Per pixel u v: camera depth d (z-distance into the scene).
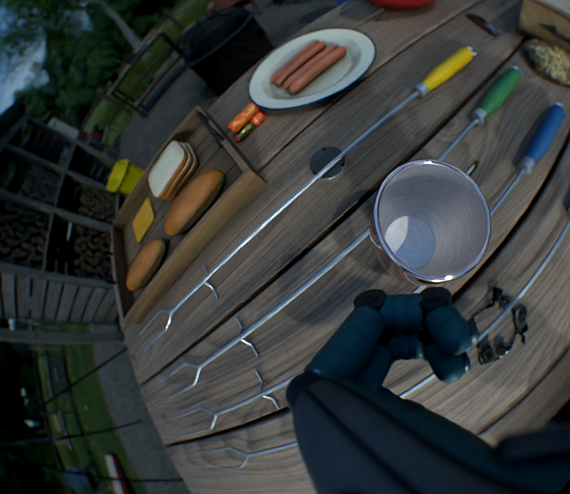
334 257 0.245
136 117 3.407
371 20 0.310
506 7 0.153
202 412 0.274
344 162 0.254
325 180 0.266
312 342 0.231
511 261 0.150
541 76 0.133
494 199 0.170
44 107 19.826
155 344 0.358
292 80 0.322
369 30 0.304
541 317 0.117
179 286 0.354
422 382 0.153
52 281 1.015
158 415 0.320
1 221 0.783
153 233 0.423
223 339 0.287
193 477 0.246
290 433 0.209
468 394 0.138
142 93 2.697
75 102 19.433
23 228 0.974
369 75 0.286
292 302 0.255
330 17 0.369
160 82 3.388
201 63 1.417
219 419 0.258
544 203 0.135
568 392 0.154
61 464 6.864
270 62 0.378
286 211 0.288
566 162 0.118
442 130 0.212
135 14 16.560
